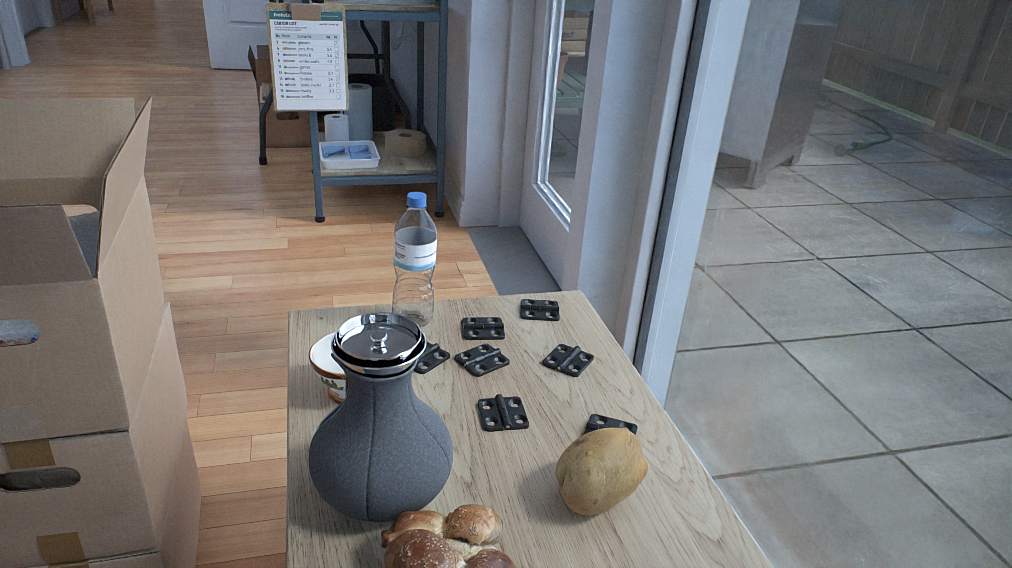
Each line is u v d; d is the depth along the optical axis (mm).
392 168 2511
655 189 1331
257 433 1539
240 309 1969
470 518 679
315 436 746
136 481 935
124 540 978
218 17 4159
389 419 704
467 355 1021
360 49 4325
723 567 725
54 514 929
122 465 918
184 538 1153
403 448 708
